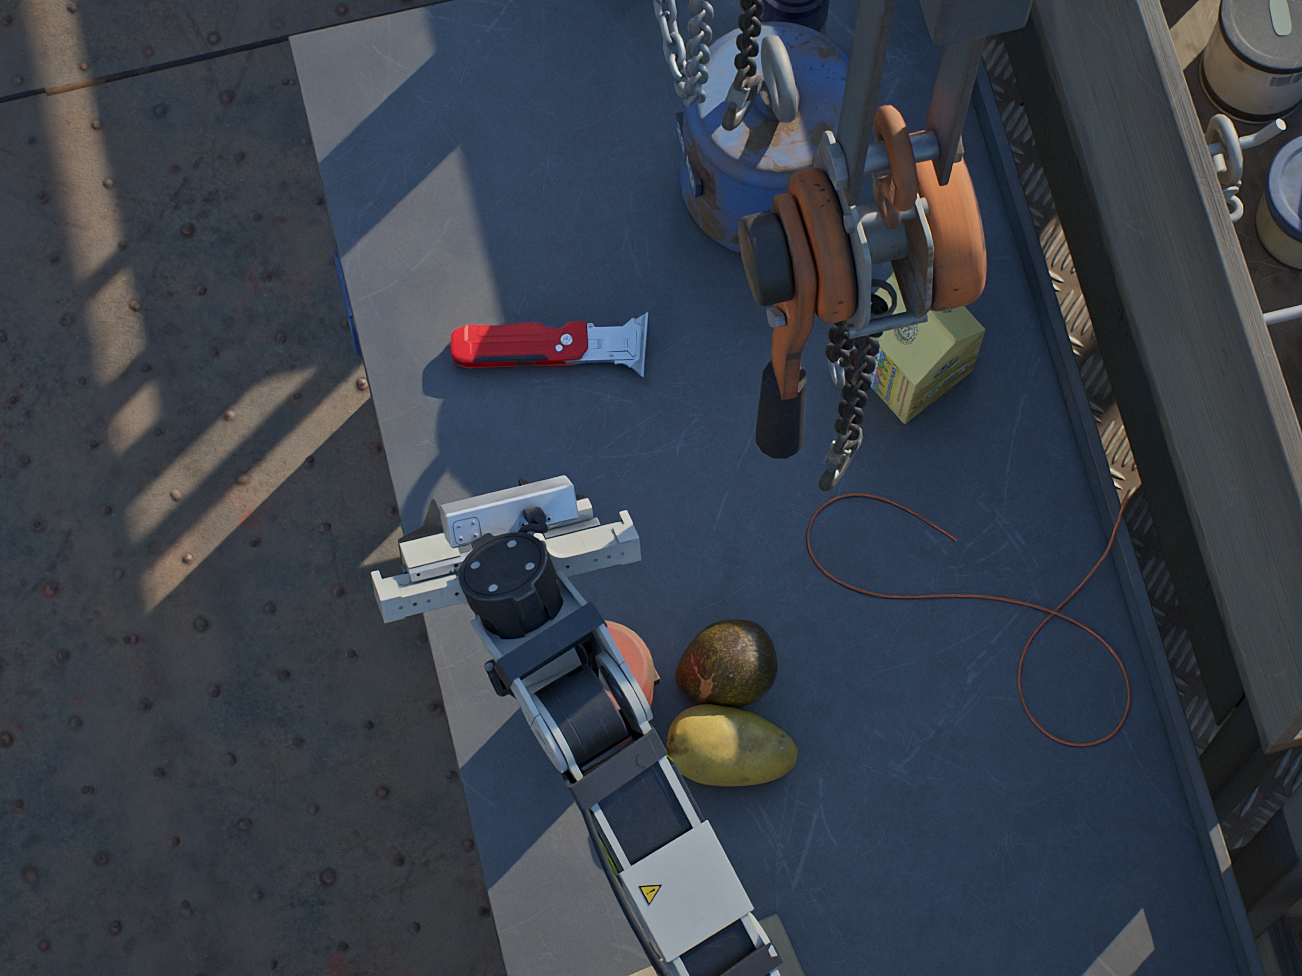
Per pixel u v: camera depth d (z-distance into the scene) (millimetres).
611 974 2695
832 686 2775
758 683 2700
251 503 3687
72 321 3757
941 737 2761
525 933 2706
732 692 2701
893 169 1943
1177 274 2669
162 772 3585
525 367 2868
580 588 2803
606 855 2183
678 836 2183
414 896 3542
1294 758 3389
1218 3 2940
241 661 3627
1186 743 2719
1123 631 2791
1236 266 2535
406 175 2927
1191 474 2771
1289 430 2491
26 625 3640
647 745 2157
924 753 2756
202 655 3629
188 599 3650
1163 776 2750
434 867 3553
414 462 2839
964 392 2861
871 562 2811
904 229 2085
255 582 3657
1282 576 2563
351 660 3628
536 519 2177
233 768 3588
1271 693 2676
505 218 2913
